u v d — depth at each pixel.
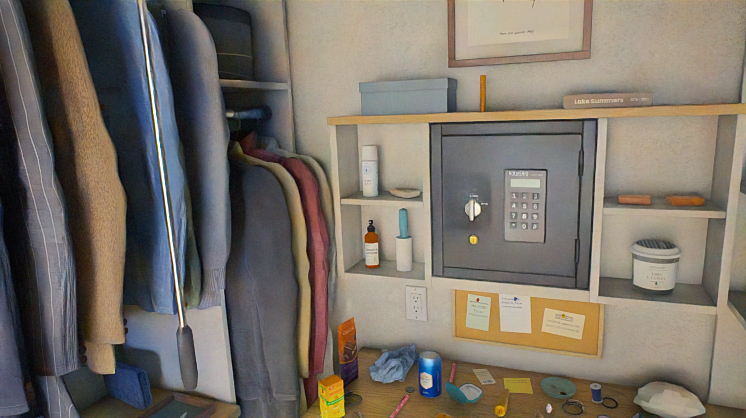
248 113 1.514
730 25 1.157
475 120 1.248
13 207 0.709
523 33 1.311
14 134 0.684
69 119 0.746
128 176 0.927
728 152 1.111
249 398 1.396
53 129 0.756
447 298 1.556
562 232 1.240
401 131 1.498
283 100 1.587
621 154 1.295
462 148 1.287
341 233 1.468
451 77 1.412
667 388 1.240
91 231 0.785
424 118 1.294
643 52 1.230
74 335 0.765
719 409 1.286
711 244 1.214
